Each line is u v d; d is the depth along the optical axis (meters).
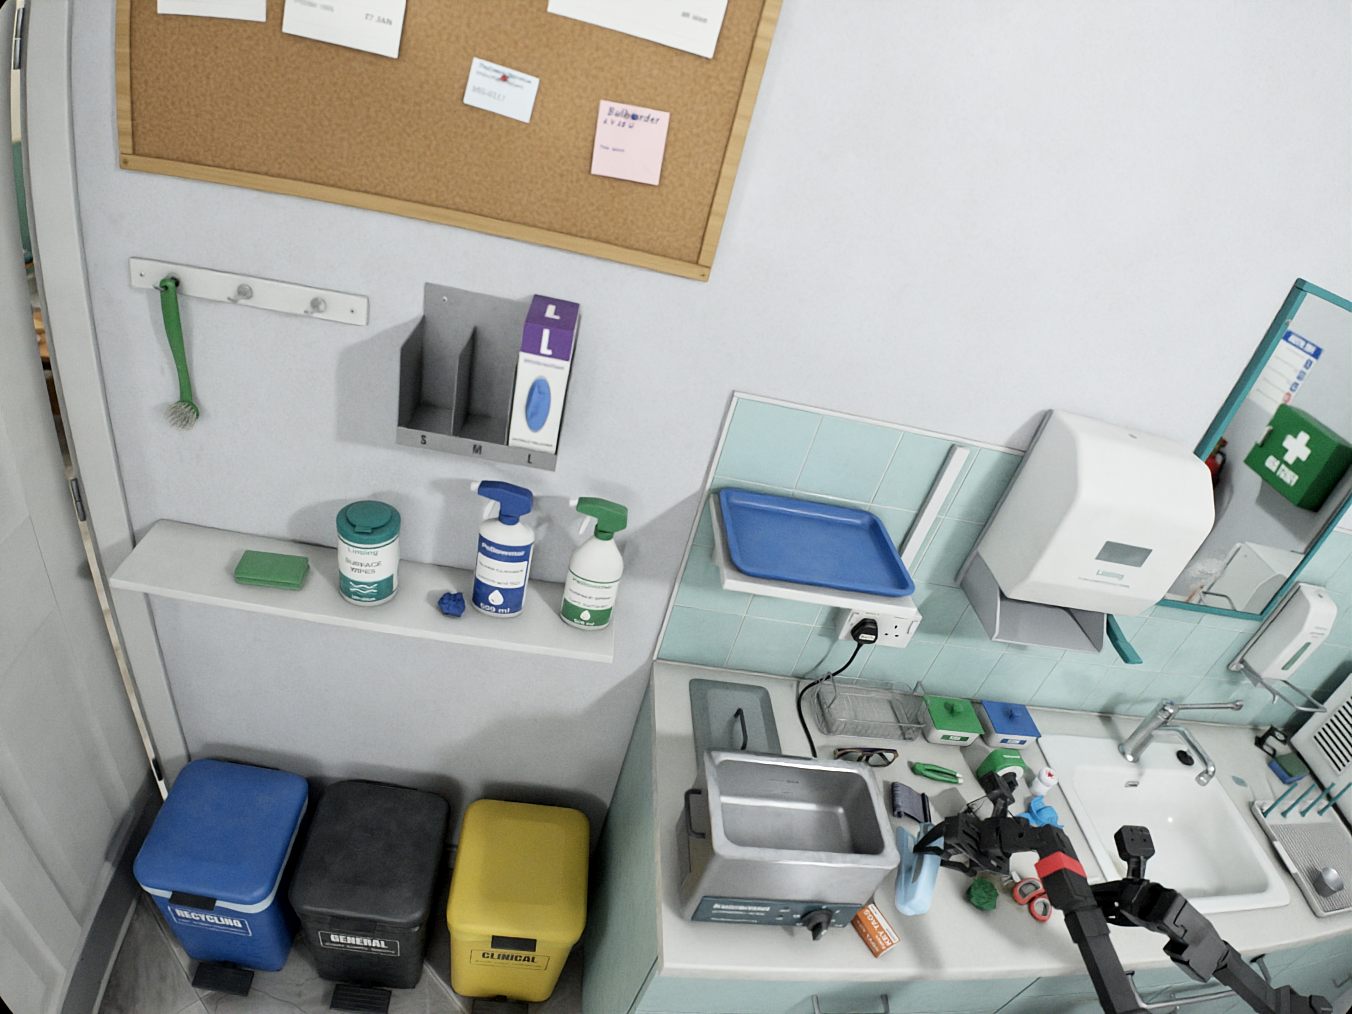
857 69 0.895
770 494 1.232
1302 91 0.905
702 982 1.060
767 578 1.062
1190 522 1.113
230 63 0.831
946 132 0.942
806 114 0.924
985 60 0.891
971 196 0.992
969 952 1.083
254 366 1.075
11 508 1.021
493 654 1.442
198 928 1.379
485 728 1.567
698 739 1.312
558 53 0.859
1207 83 0.905
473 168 0.930
